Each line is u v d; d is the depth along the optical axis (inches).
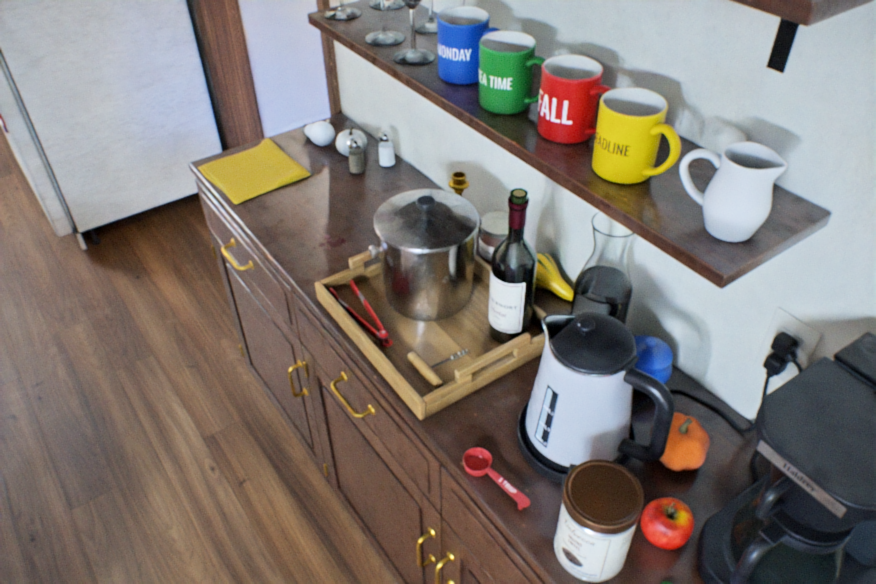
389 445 51.42
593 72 39.68
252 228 61.04
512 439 44.28
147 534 76.36
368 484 61.67
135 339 98.46
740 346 43.59
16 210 122.02
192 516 77.93
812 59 32.99
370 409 51.28
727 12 35.55
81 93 99.74
